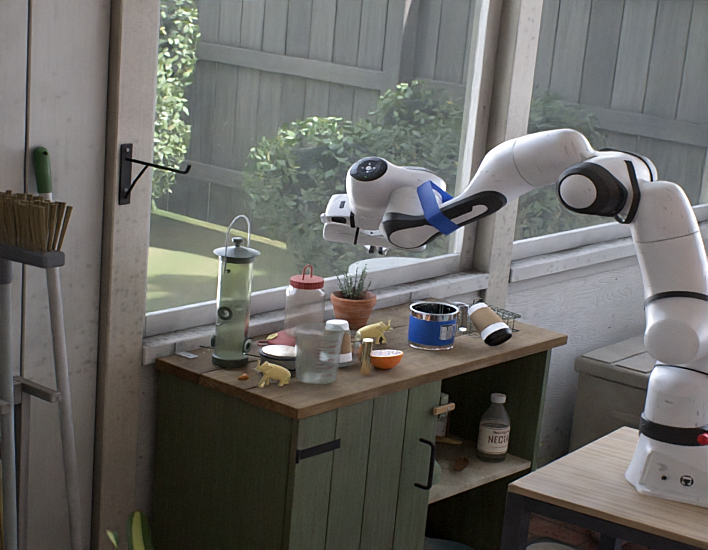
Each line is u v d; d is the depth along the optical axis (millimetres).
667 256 2713
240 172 7433
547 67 4179
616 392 4326
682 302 2699
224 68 7401
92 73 3026
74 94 3010
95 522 3349
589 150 2811
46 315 3110
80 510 3116
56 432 3213
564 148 2785
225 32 7353
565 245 4400
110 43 3040
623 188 2707
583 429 4417
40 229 2560
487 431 3716
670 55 4590
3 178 2946
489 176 2862
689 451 2782
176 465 3346
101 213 3138
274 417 3121
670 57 4593
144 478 3430
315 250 3724
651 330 2694
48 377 3158
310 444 3125
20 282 3042
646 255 2734
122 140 3092
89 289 3171
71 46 2974
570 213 4447
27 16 2886
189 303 3477
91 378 3240
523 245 4255
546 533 4311
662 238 2710
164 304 3423
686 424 2781
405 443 3349
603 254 4445
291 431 3104
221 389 3191
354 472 3251
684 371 2794
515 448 3795
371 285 3844
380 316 3723
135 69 3066
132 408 3311
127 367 3269
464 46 3909
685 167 4824
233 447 3217
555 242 4360
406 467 3376
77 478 3102
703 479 2770
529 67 3967
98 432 3286
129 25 3026
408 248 2998
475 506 3912
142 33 3054
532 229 4335
